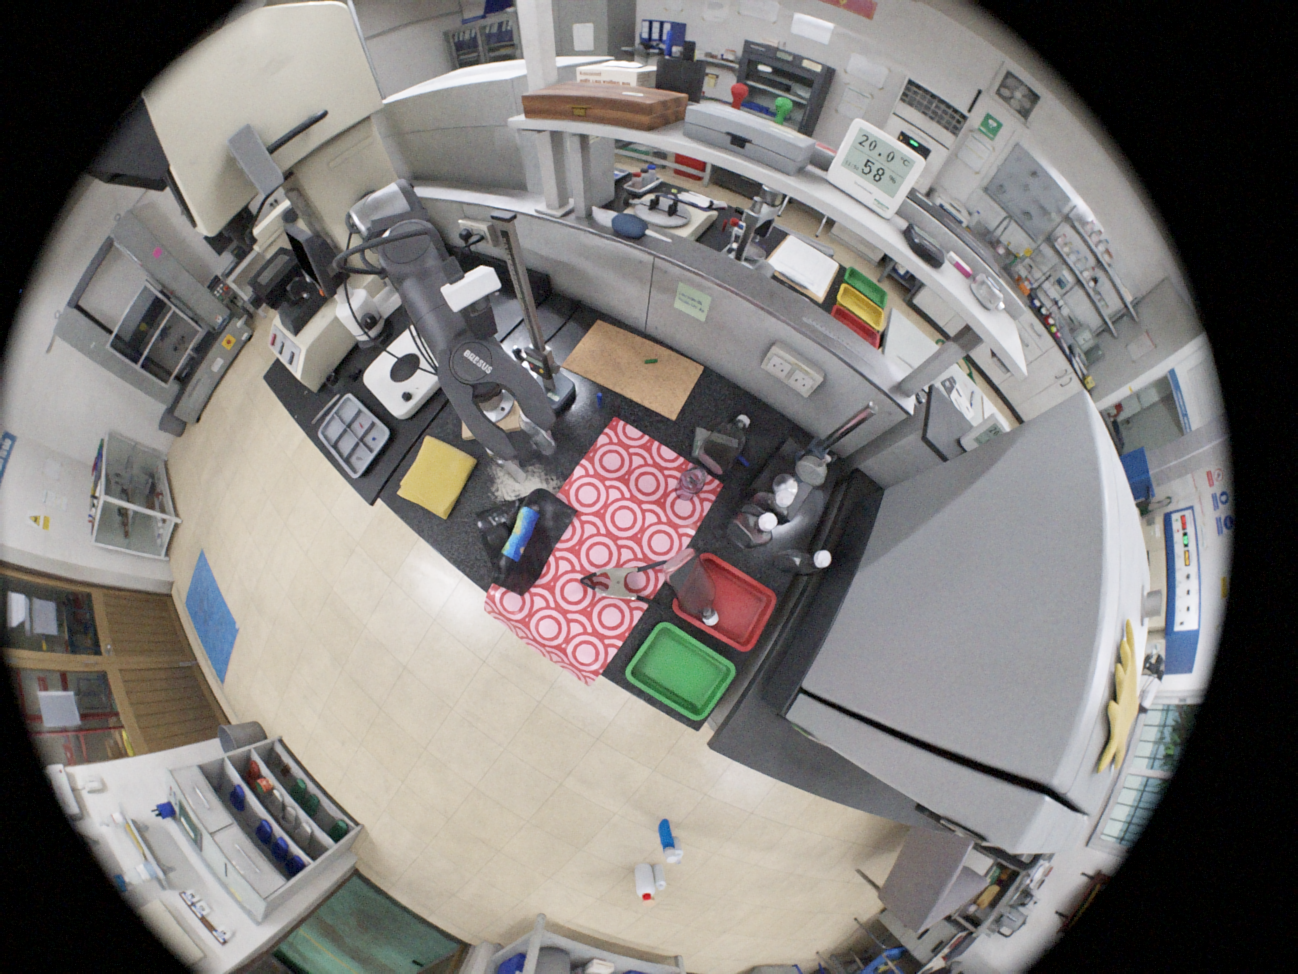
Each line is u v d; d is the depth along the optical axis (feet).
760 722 1.970
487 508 2.324
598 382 2.529
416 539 4.909
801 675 1.695
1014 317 0.733
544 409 1.067
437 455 2.356
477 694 4.383
